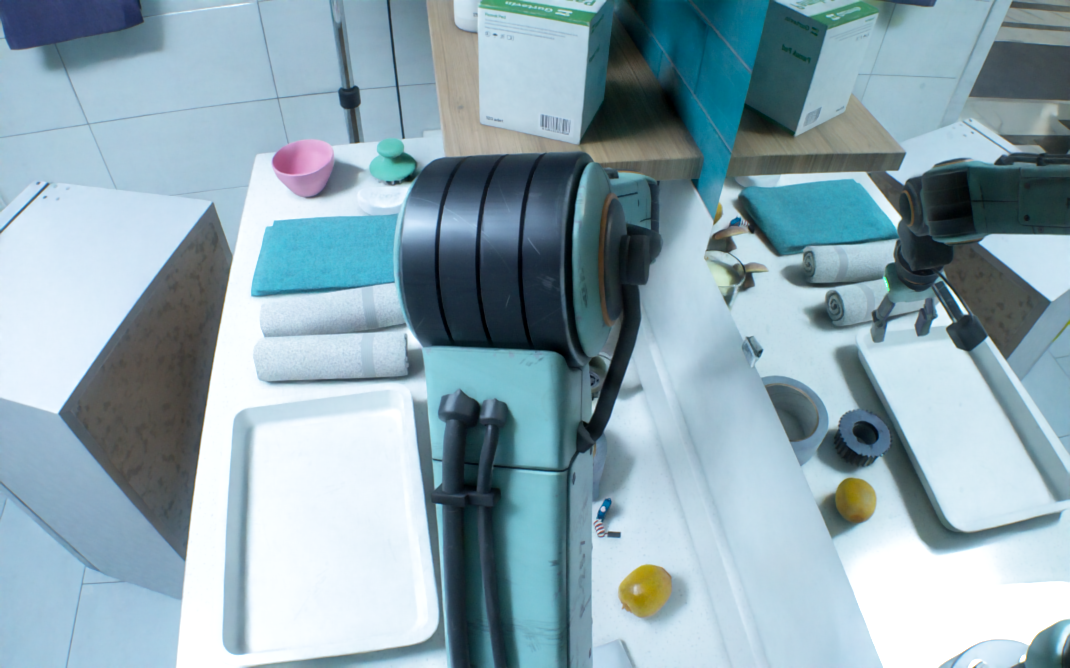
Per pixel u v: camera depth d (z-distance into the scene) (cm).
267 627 63.9
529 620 21.8
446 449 20.4
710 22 56.3
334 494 74.5
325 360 82.1
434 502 20.9
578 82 57.5
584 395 23.2
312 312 86.5
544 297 19.0
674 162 61.8
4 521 159.1
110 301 99.0
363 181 113.4
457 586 21.5
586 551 24.6
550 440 20.4
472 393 20.7
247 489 74.1
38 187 118.8
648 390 84.0
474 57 73.4
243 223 105.4
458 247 19.4
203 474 75.4
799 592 51.0
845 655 44.3
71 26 150.2
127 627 144.5
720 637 65.7
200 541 69.9
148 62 172.0
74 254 106.1
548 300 19.0
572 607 22.6
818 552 47.7
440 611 66.7
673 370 77.3
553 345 20.0
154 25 164.8
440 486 21.3
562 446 20.6
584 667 25.0
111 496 104.4
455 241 19.4
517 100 60.8
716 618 66.8
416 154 119.1
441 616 66.3
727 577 63.2
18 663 135.7
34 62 163.4
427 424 81.8
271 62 180.7
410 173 112.4
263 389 84.0
